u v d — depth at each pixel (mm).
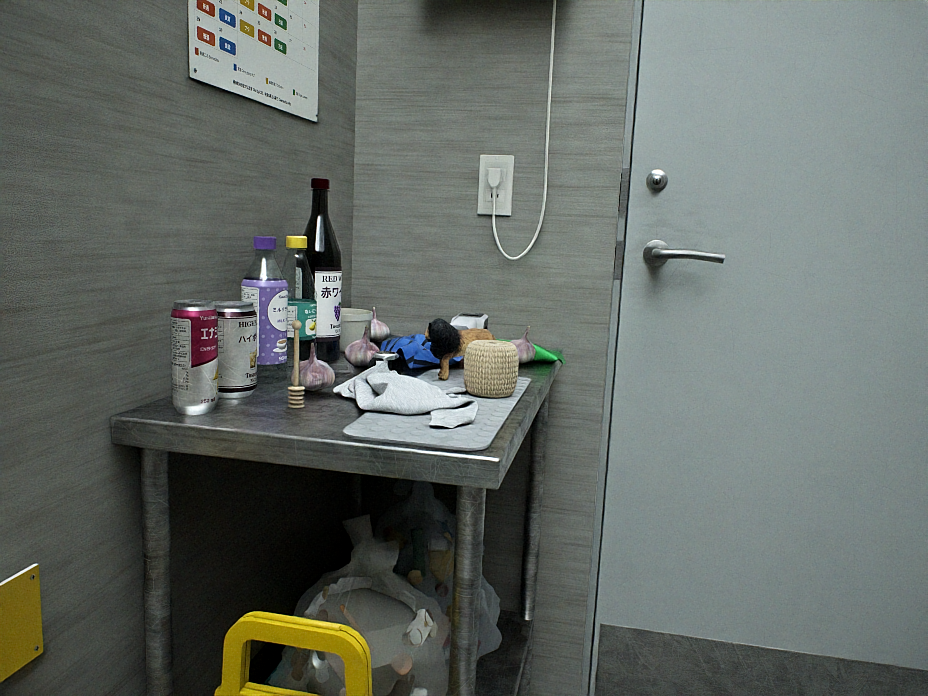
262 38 1162
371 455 811
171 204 971
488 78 1513
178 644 1068
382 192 1593
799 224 1435
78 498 842
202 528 1109
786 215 1438
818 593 1530
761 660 1574
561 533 1622
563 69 1480
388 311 1629
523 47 1490
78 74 790
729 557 1557
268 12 1174
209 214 1061
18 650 761
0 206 705
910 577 1488
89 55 804
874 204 1403
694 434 1535
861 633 1524
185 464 1051
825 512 1504
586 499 1599
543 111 1500
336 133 1488
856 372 1453
